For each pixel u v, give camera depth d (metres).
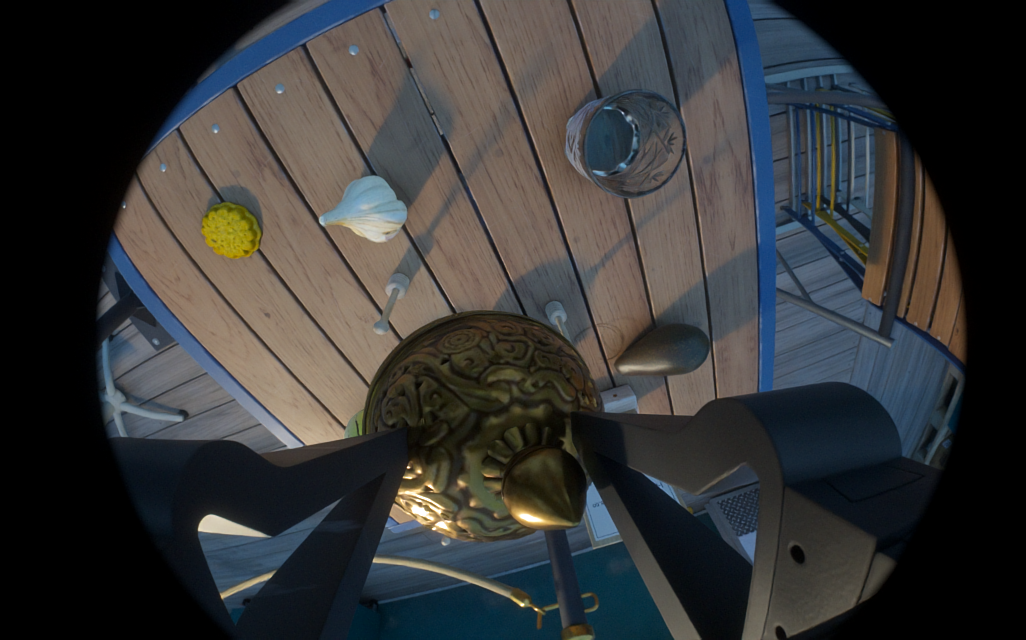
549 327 0.147
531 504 0.084
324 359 0.431
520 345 0.119
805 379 1.693
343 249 0.364
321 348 0.422
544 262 0.402
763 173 0.376
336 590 0.061
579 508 0.082
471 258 0.388
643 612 1.895
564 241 0.411
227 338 0.397
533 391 0.111
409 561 0.848
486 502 0.107
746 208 0.398
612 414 0.093
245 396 0.443
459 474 0.104
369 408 0.127
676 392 0.546
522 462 0.091
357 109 0.297
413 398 0.109
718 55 0.307
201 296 0.365
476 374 0.109
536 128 0.327
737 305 0.472
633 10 0.280
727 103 0.333
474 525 0.110
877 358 1.704
